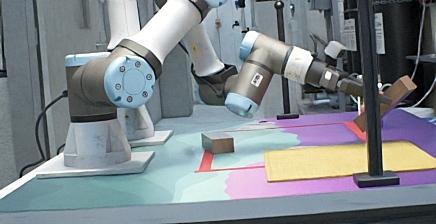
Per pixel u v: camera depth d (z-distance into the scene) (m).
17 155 4.566
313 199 1.062
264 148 1.540
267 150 1.509
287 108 2.075
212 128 1.974
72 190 1.224
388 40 3.701
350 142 1.526
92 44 5.307
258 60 1.463
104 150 1.392
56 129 4.590
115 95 1.276
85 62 1.389
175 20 1.361
